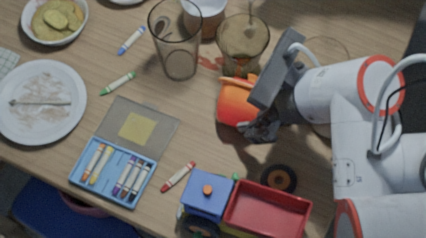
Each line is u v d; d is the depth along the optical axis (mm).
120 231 1408
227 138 1182
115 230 1409
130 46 1269
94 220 1419
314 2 1307
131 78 1232
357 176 868
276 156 1165
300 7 1302
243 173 1152
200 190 1037
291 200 1039
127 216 1122
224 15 1240
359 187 866
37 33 1263
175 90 1225
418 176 868
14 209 1441
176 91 1225
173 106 1211
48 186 1455
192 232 1095
